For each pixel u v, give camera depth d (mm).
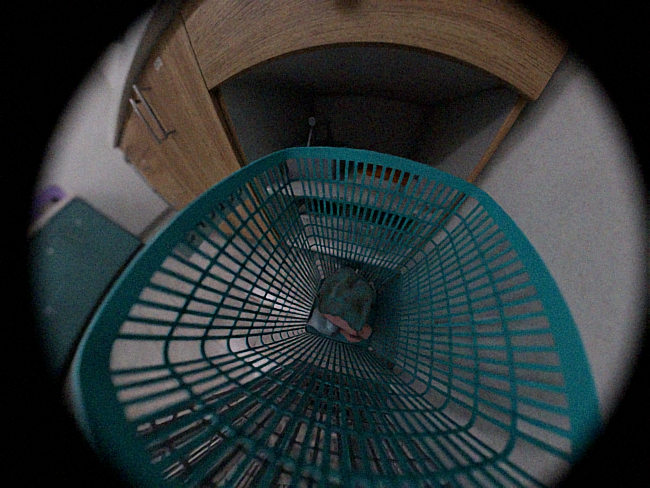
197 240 94
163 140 140
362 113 395
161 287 56
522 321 70
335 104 378
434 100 199
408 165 154
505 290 84
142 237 748
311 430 56
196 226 89
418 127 377
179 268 595
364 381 166
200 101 98
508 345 62
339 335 478
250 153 249
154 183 343
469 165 155
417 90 173
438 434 50
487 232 148
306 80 179
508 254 107
